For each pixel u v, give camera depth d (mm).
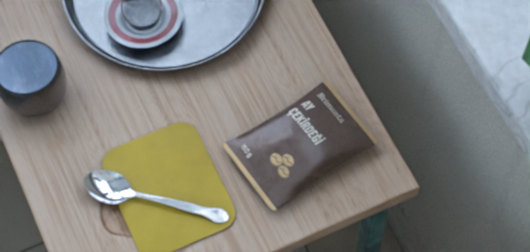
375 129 1463
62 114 1477
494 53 1129
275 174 1412
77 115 1476
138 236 1397
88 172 1439
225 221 1403
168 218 1407
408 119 1732
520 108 1101
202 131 1464
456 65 1466
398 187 1426
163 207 1414
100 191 1418
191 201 1417
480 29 1141
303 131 1431
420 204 1845
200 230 1400
